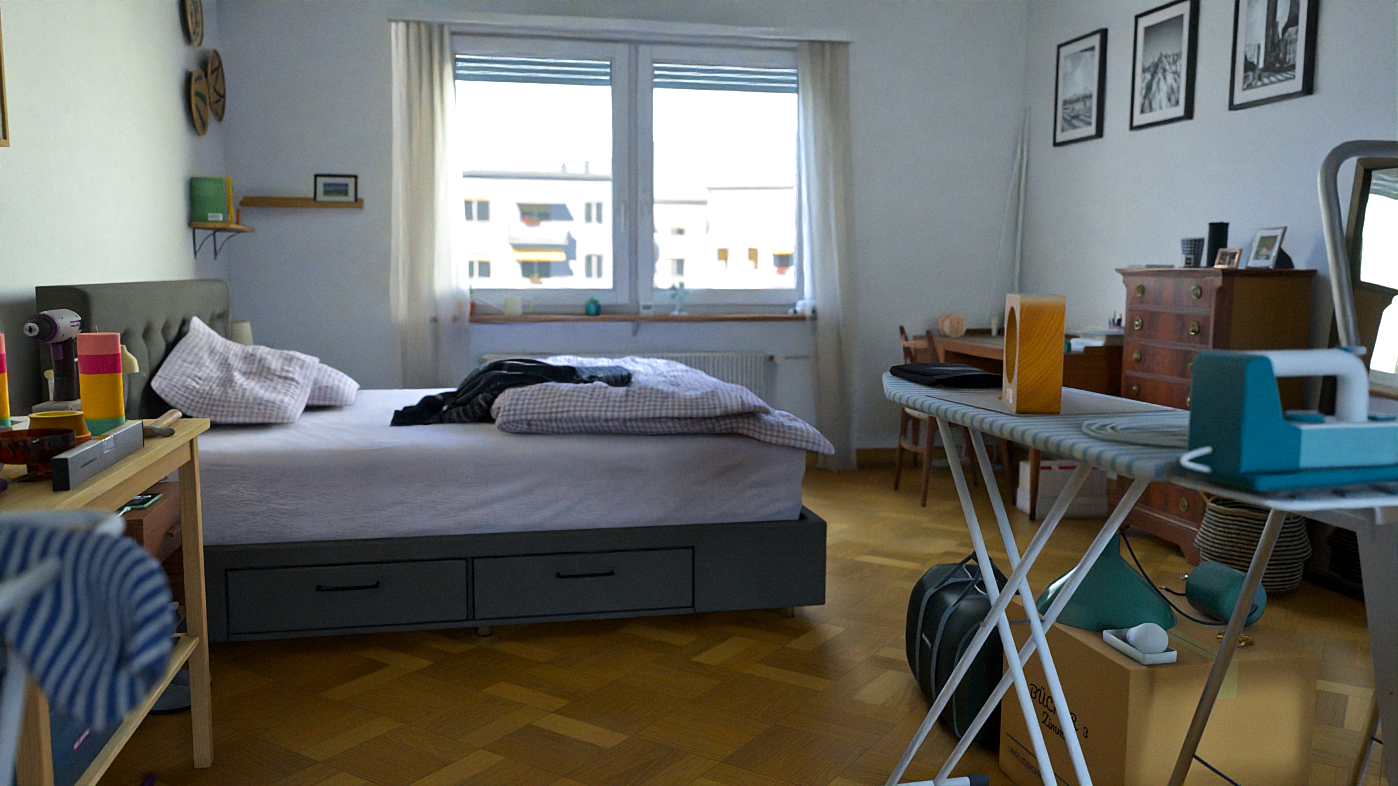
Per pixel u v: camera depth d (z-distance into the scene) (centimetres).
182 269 459.3
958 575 285.2
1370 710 187.7
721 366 592.3
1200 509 411.1
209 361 369.7
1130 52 522.1
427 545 316.9
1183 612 221.6
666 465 334.2
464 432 344.0
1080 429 148.3
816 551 342.0
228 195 484.7
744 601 339.0
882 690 290.4
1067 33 576.5
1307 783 207.9
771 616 351.6
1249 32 438.8
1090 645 209.0
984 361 573.9
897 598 371.5
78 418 180.5
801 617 350.8
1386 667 141.8
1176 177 489.9
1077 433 144.6
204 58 505.2
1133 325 450.4
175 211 450.3
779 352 611.4
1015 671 181.0
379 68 550.7
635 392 336.7
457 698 283.6
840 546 440.6
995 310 635.3
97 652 70.1
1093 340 491.6
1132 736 197.8
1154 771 199.8
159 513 266.5
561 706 278.7
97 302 296.3
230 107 538.7
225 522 308.6
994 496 199.3
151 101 419.4
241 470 308.5
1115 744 201.1
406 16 539.7
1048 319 159.7
